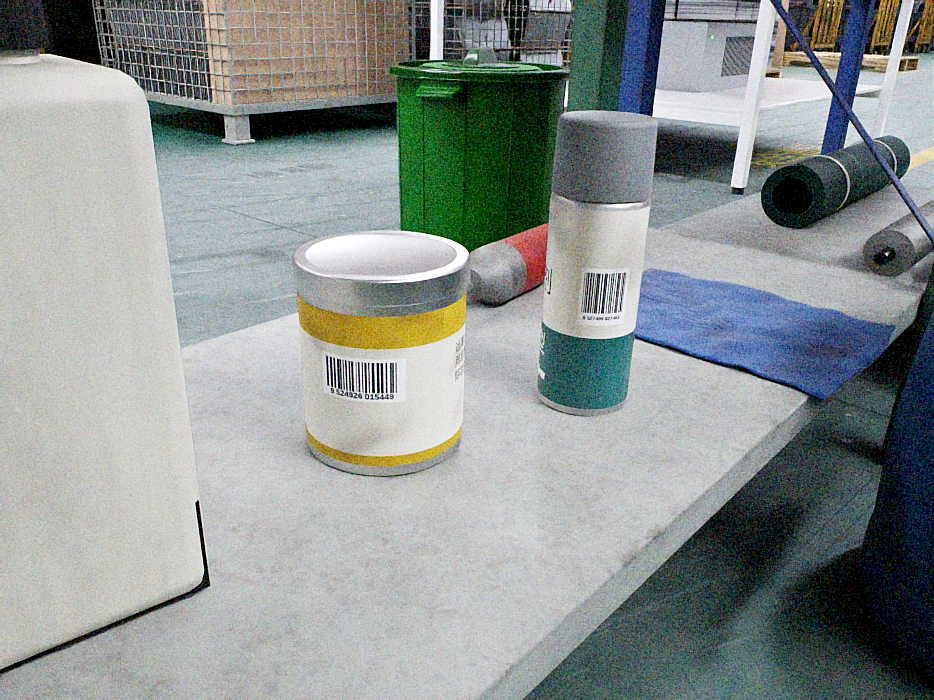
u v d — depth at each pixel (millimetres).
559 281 514
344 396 446
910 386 598
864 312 749
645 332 678
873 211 1508
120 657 332
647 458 492
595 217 485
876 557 630
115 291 294
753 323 707
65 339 288
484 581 382
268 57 2770
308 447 493
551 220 511
